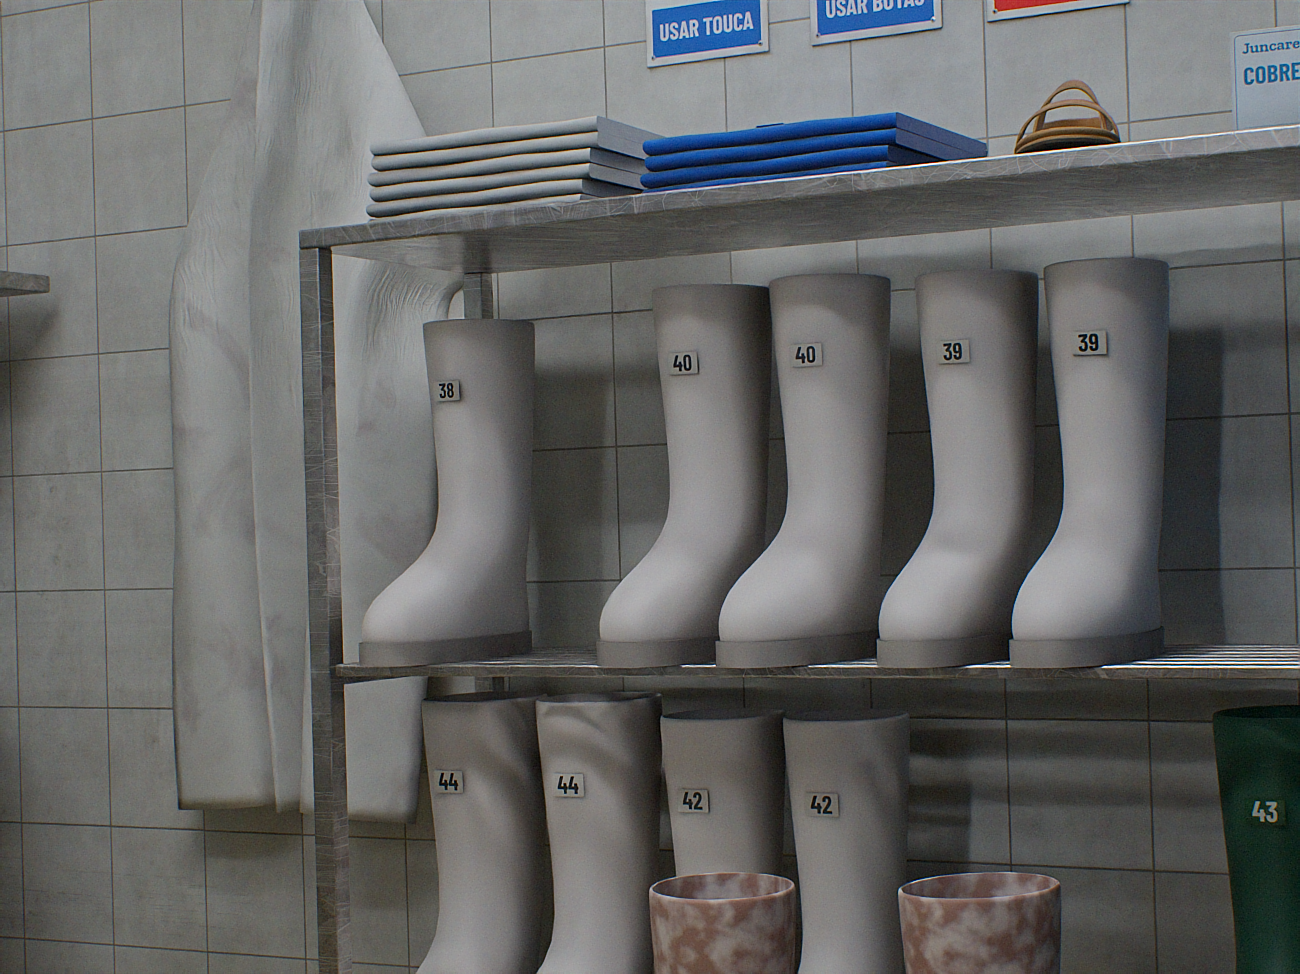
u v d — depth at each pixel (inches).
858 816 88.83
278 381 108.50
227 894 115.18
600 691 105.33
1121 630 80.56
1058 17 95.32
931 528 86.62
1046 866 95.56
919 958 71.10
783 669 84.93
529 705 97.65
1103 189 84.25
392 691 105.93
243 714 110.58
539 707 94.93
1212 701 92.37
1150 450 84.82
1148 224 93.57
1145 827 93.63
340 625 94.69
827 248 100.12
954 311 86.38
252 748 110.61
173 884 116.76
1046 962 71.47
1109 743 94.32
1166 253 93.23
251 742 110.61
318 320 94.22
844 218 90.12
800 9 100.71
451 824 96.85
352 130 108.02
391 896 110.63
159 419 117.17
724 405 91.78
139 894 117.77
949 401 86.83
